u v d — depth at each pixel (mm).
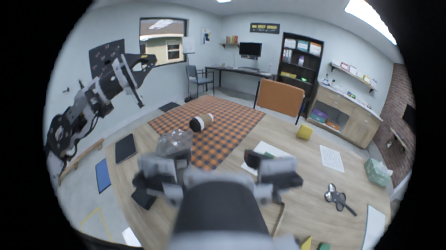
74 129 70
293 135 499
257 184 94
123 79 143
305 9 1001
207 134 471
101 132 1177
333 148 424
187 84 2663
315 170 329
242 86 3240
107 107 174
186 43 1754
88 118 91
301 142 459
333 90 1425
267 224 196
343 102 1391
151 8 910
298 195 260
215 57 3021
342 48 1173
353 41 870
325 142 462
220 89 3404
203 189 57
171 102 2339
